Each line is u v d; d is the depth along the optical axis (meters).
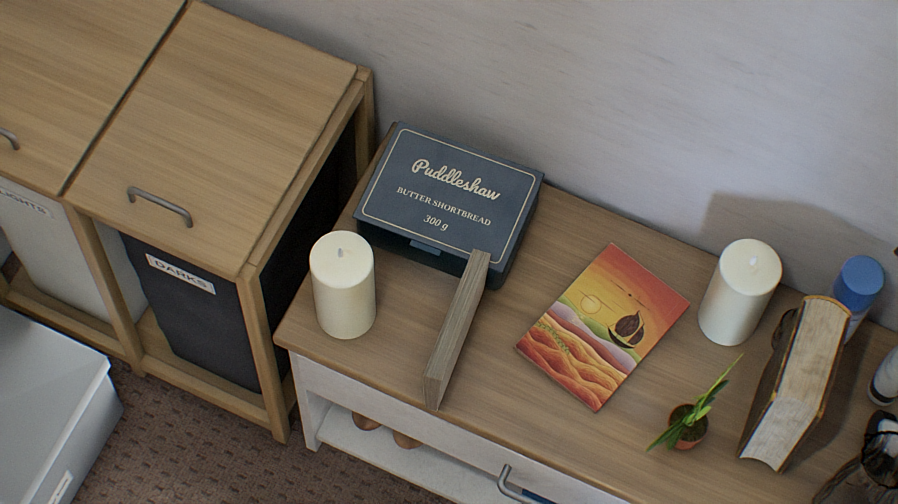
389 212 1.885
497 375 1.862
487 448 1.875
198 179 1.814
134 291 2.240
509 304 1.906
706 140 1.755
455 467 2.205
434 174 1.911
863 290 1.720
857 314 1.765
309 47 1.919
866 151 1.632
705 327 1.879
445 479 2.197
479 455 1.911
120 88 1.870
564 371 1.854
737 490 1.801
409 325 1.890
